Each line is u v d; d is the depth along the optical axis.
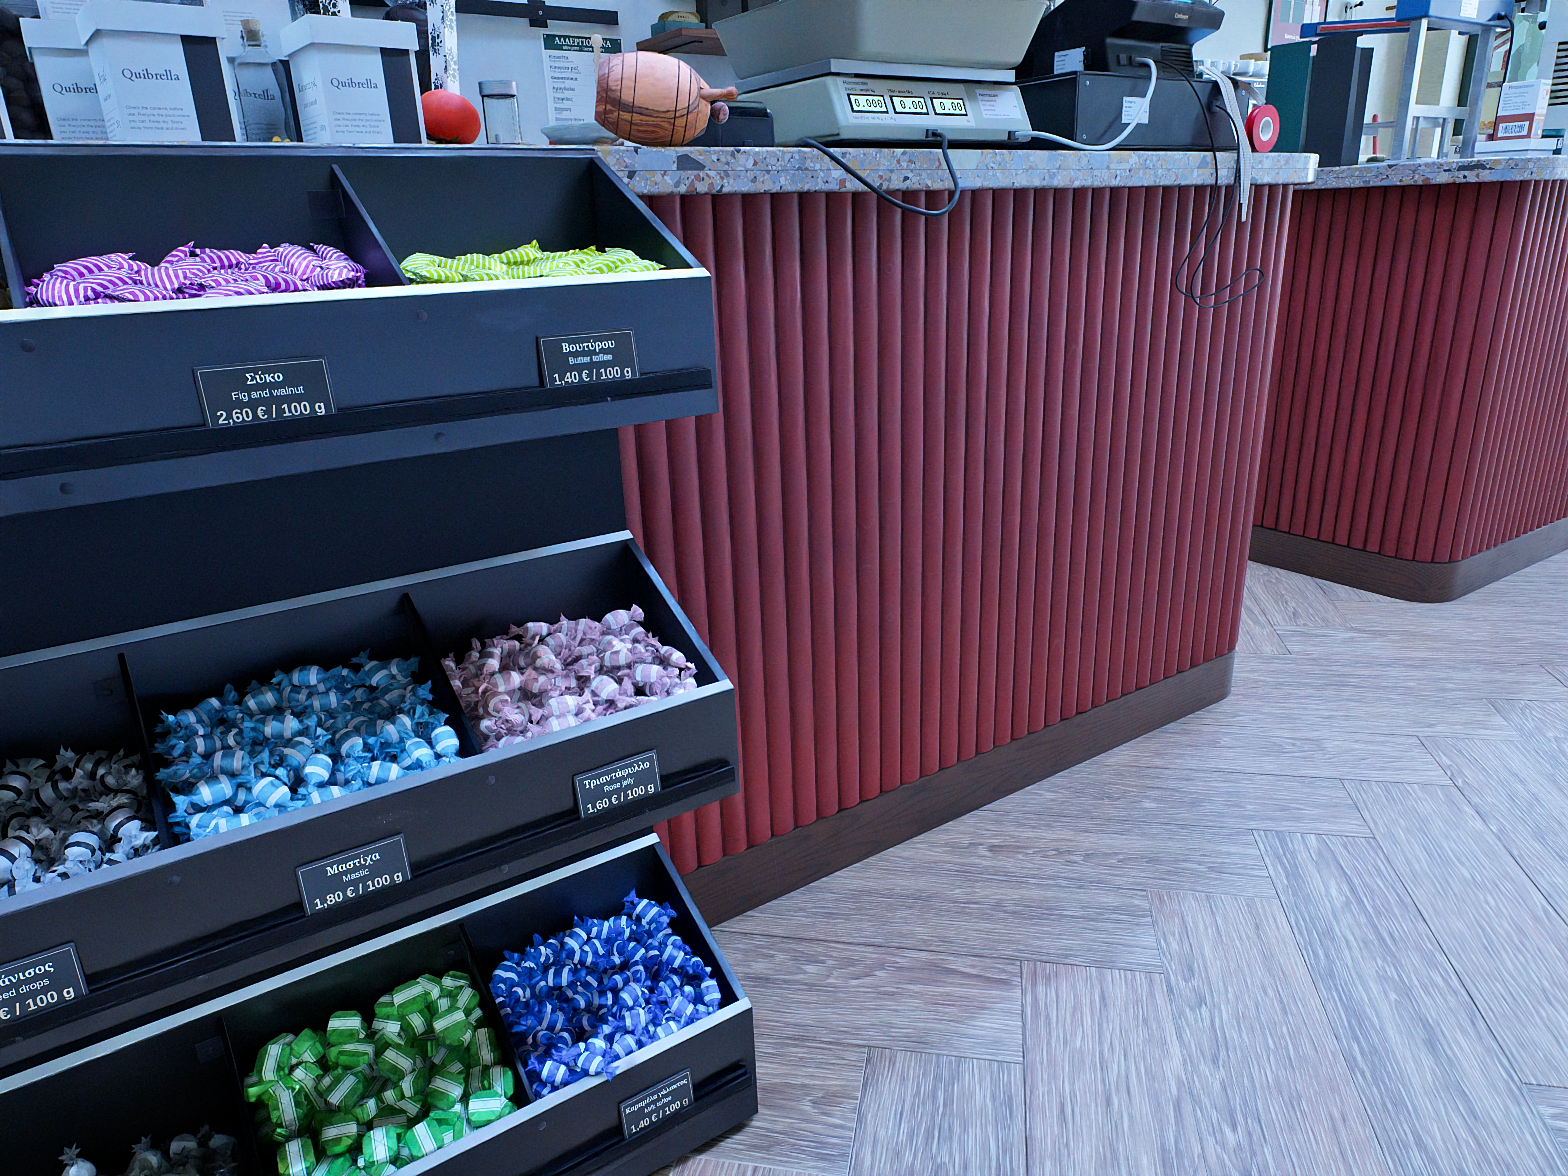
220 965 0.700
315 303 0.640
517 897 1.044
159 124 0.802
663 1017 1.017
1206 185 1.494
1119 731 1.782
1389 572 2.412
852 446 1.287
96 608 0.781
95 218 0.711
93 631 0.784
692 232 1.093
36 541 0.749
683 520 1.177
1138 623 1.725
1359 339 2.355
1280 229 1.673
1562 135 2.356
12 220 0.687
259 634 0.841
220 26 0.808
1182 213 1.524
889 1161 1.021
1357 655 2.122
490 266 0.773
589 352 0.744
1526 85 2.120
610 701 0.893
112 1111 0.873
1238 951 1.292
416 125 0.910
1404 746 1.763
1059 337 1.442
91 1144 0.871
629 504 1.131
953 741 1.538
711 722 0.899
